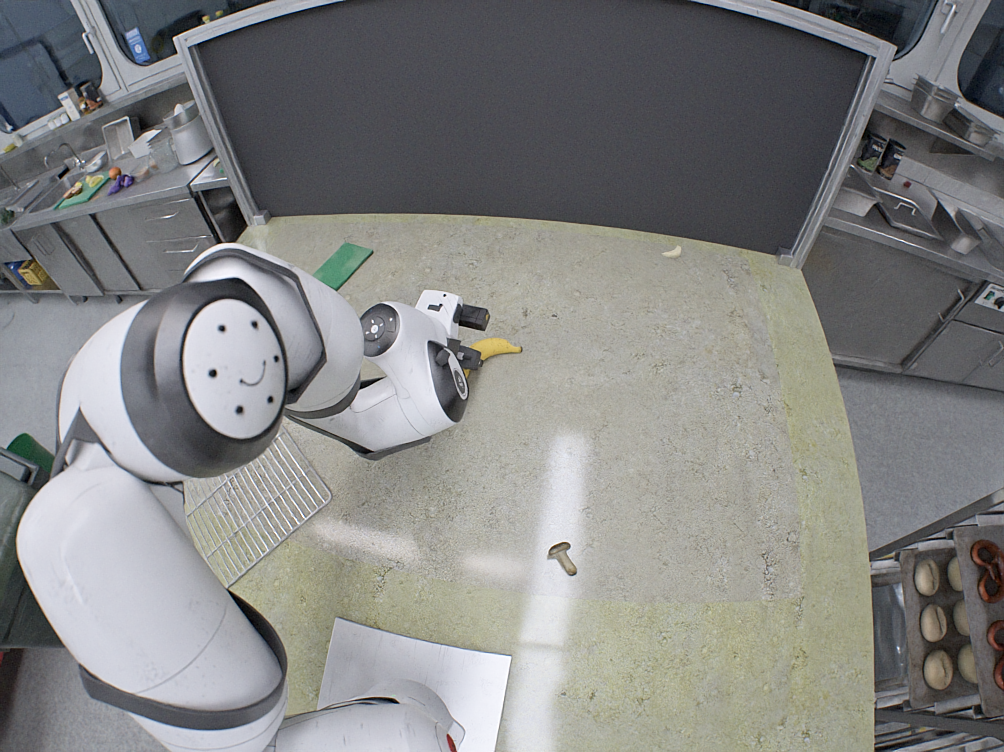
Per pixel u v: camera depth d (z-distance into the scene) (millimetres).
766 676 516
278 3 648
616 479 746
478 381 870
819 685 485
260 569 656
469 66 817
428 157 1034
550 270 1038
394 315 537
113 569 136
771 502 695
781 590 599
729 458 753
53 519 123
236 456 184
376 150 1028
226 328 177
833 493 688
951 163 1259
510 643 596
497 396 849
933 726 431
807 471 722
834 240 1208
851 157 731
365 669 556
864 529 635
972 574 519
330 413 420
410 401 546
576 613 619
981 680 398
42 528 119
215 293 182
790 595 591
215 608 185
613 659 571
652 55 725
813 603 575
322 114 941
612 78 792
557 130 926
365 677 548
